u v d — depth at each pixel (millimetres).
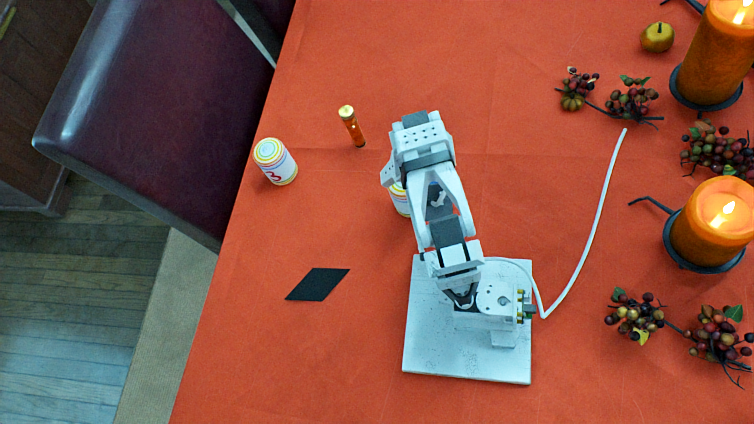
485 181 807
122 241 1856
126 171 811
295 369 747
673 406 628
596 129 803
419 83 913
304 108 945
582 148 795
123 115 807
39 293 1839
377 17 1000
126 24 828
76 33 2012
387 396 704
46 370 1704
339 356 741
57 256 1891
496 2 952
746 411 611
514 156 814
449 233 501
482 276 733
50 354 1726
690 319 664
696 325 660
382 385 712
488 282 712
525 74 873
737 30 623
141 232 1855
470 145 839
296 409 723
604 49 860
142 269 1788
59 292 1823
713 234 590
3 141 1732
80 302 1786
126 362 1654
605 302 695
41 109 1868
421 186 537
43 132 739
